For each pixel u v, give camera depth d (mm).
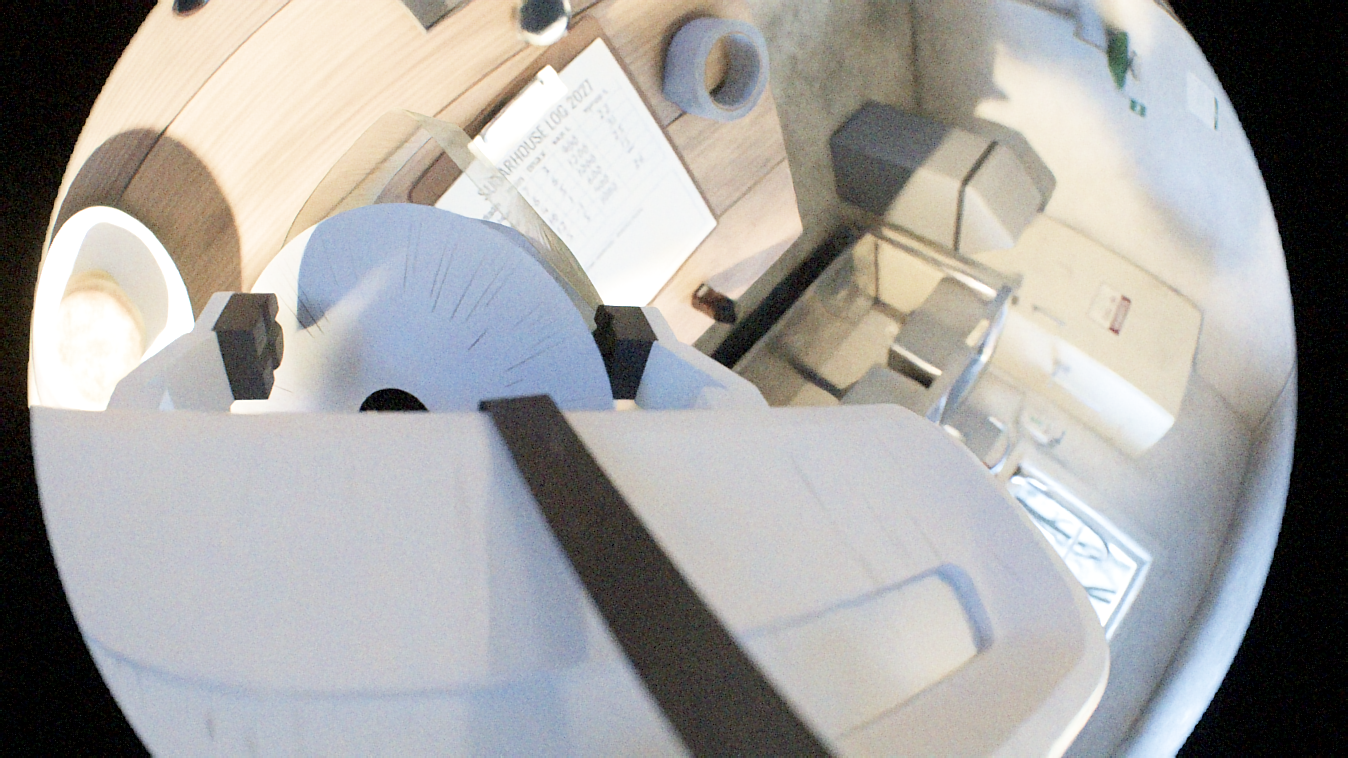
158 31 135
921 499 79
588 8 368
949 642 59
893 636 58
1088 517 1745
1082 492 1756
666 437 73
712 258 661
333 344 98
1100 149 1510
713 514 64
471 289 97
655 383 114
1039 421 1922
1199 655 906
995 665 53
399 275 95
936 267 1915
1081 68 1299
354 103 298
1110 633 1421
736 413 84
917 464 86
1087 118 1458
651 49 430
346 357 99
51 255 129
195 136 223
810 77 1632
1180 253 1431
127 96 148
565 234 487
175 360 62
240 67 220
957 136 1652
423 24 289
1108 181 1585
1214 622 933
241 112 241
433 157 364
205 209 257
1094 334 1654
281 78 248
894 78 1960
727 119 485
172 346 64
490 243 95
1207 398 1601
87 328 192
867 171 1873
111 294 204
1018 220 1548
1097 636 52
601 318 117
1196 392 1652
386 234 93
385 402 145
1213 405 1566
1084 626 53
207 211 259
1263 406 1188
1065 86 1438
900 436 92
